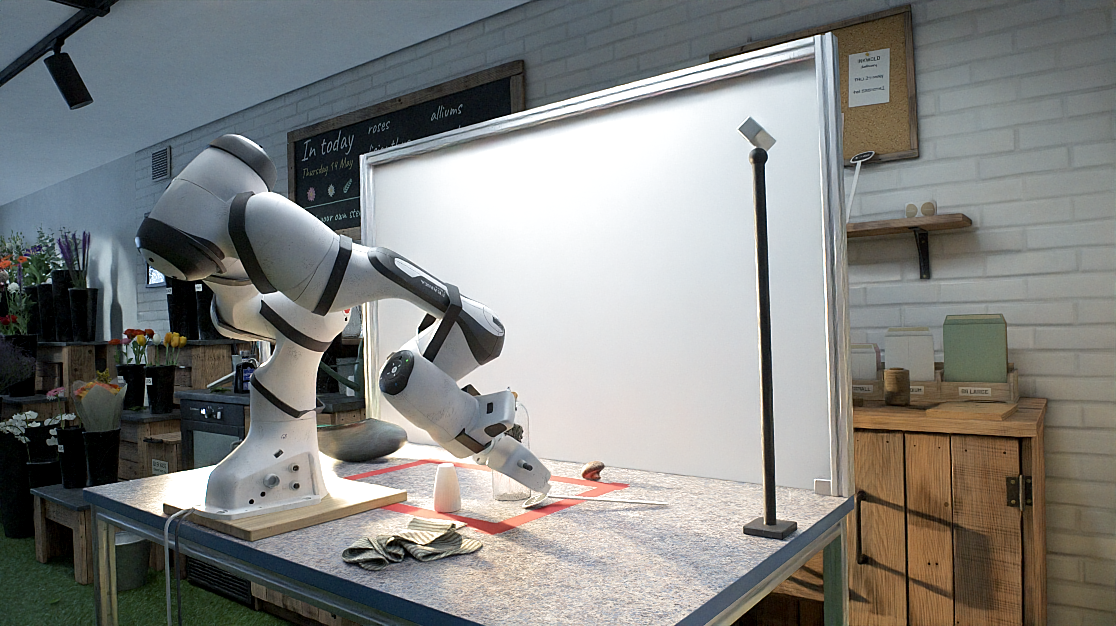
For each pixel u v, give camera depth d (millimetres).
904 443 1547
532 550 995
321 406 1318
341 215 3418
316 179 3536
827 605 1224
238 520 1121
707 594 816
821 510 1147
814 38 1247
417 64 3120
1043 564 1652
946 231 1902
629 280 1518
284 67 3351
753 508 1175
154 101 3761
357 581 890
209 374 3682
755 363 1348
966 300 1874
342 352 3237
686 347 1437
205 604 2938
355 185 3354
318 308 988
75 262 5430
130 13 2700
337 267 966
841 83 2049
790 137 1304
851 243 2049
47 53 3041
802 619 2114
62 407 4625
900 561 1538
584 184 1587
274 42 3050
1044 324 1770
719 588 833
